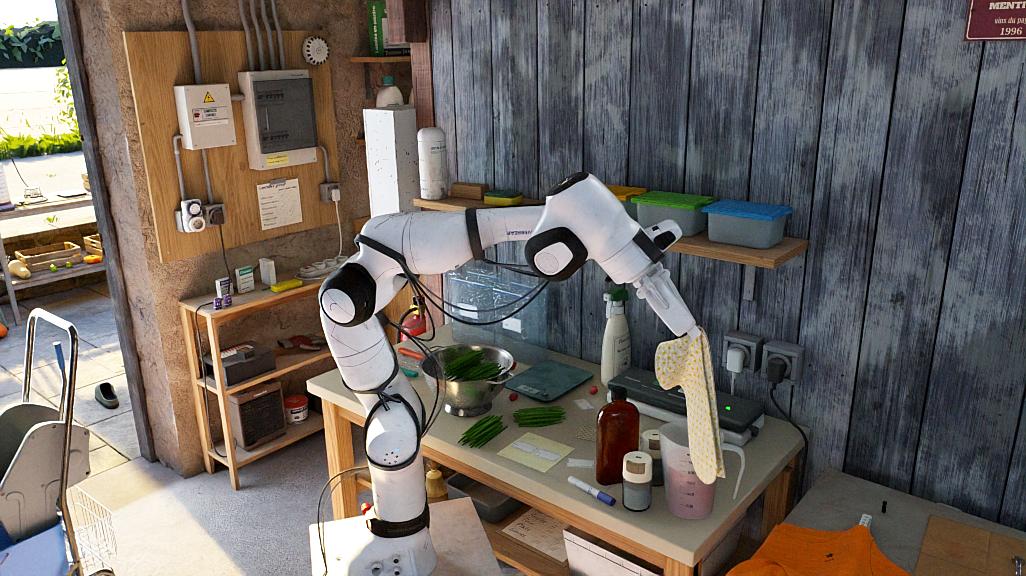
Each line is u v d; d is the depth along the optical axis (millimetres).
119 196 3016
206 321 3223
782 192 1732
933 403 1630
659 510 1520
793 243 1689
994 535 1479
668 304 1103
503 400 1996
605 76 1958
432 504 1856
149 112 2877
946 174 1508
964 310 1546
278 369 3289
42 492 2312
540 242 1176
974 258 1512
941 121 1491
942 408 1621
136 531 2966
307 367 3704
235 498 3168
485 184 2231
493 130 2255
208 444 3308
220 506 3115
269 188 3325
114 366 4495
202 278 3194
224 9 3058
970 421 1591
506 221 1319
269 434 3367
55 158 13112
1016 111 1407
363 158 3729
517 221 1315
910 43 1493
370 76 3663
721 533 1487
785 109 1682
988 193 1468
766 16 1659
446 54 2297
